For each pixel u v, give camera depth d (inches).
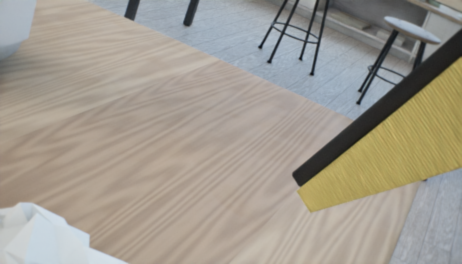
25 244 6.73
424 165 2.45
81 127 13.60
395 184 2.59
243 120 16.94
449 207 104.28
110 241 10.34
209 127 15.81
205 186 13.06
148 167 13.00
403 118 2.45
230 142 15.41
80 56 17.31
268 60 145.28
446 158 2.36
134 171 12.67
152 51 19.62
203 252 10.93
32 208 7.49
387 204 15.10
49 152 12.22
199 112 16.46
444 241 92.05
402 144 2.50
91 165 12.32
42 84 14.90
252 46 153.80
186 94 17.30
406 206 15.39
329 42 185.53
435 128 2.36
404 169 2.53
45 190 11.02
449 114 2.29
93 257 7.39
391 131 2.52
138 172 12.68
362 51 189.70
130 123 14.57
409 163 2.50
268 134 16.63
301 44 171.85
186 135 14.97
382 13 217.03
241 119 16.96
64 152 12.42
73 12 20.67
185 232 11.31
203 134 15.32
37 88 14.61
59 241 7.26
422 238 90.69
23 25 14.67
